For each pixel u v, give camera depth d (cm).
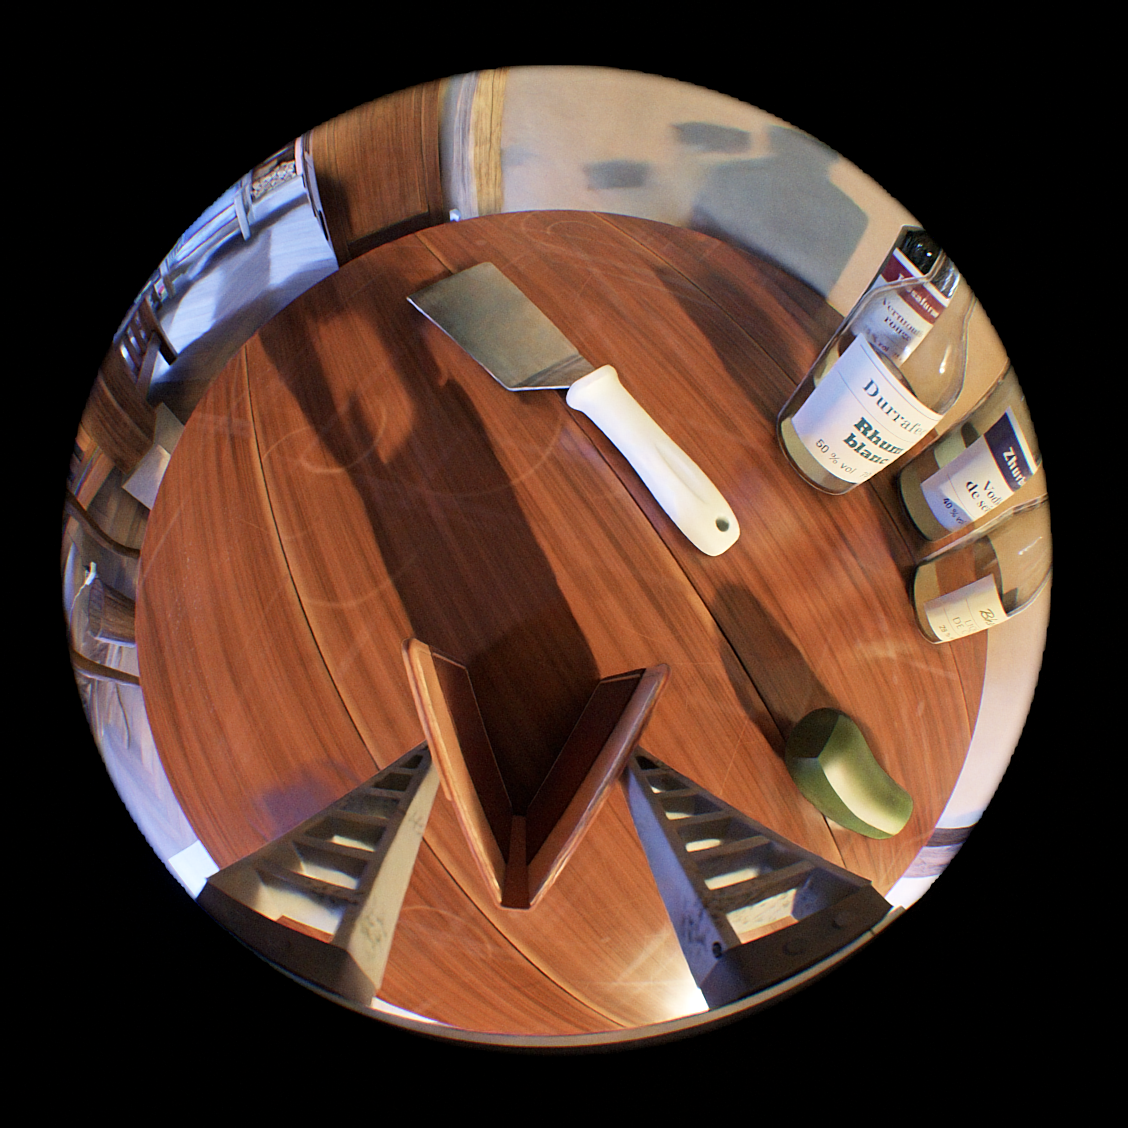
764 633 23.0
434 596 22.4
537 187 69.9
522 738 20.6
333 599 21.9
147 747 72.9
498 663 21.6
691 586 23.6
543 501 24.5
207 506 22.9
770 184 30.8
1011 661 26.9
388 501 23.9
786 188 29.3
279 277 136.2
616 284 31.5
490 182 77.4
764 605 23.6
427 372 27.0
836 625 23.5
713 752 20.8
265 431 25.0
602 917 17.4
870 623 23.7
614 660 22.1
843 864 18.2
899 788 16.7
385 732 20.0
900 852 17.9
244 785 17.8
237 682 19.8
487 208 86.0
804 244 34.5
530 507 24.4
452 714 13.3
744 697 21.8
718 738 21.1
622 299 30.8
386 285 30.2
